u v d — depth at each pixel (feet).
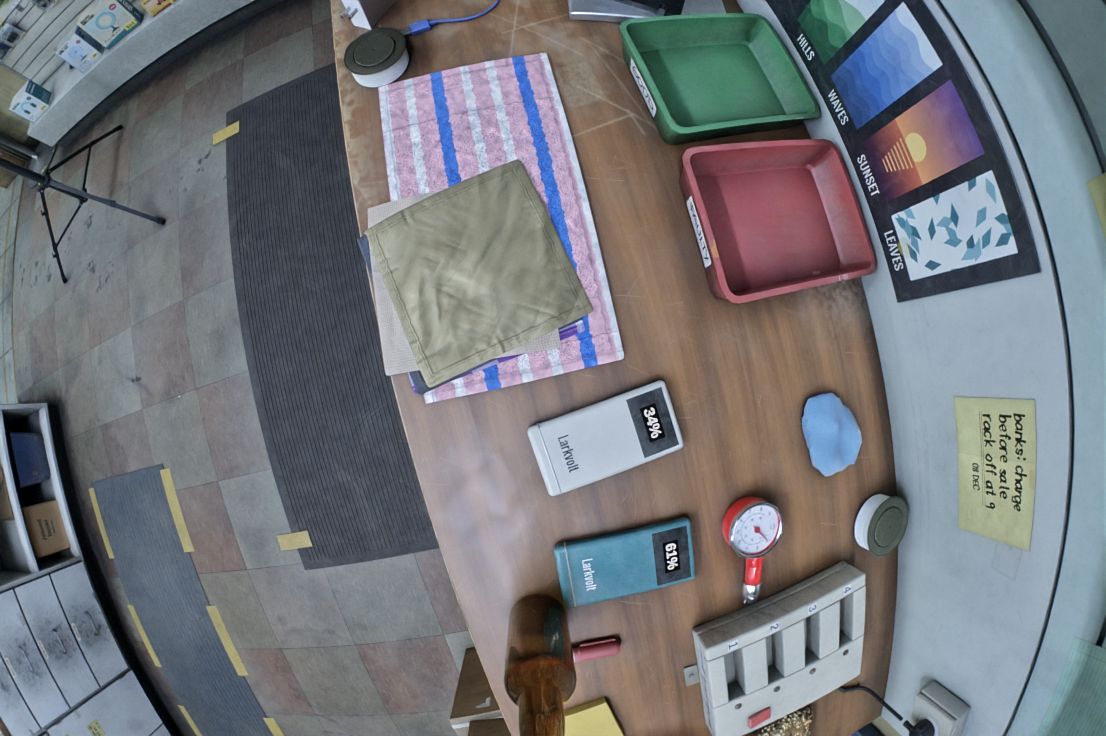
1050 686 0.393
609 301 1.425
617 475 1.425
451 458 1.427
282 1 4.102
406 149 1.440
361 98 1.461
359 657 3.919
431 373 1.407
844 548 1.414
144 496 3.949
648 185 1.449
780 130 1.456
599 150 1.452
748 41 1.442
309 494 3.957
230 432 3.981
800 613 1.246
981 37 0.496
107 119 4.099
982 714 0.686
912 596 1.289
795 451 1.425
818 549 1.414
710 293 1.439
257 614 3.929
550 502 1.423
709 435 1.427
